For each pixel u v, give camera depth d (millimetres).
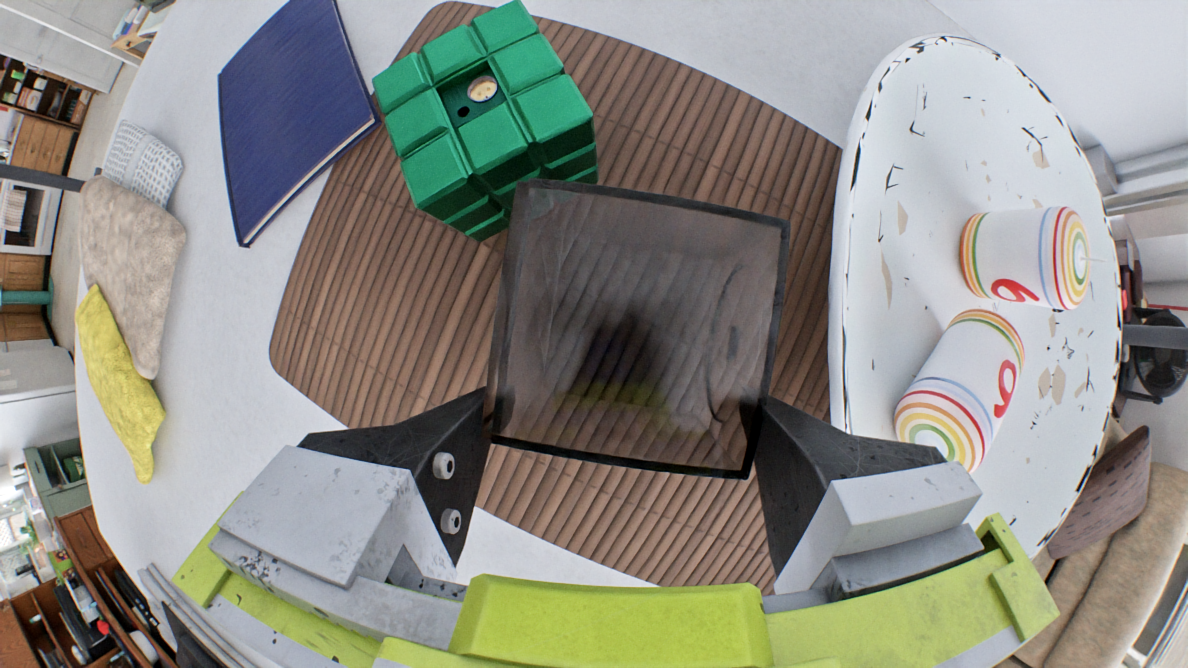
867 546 53
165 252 179
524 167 126
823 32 165
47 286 1360
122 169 159
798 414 94
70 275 1273
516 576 191
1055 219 78
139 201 163
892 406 140
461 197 125
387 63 185
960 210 143
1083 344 120
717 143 172
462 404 107
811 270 171
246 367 200
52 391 907
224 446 206
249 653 223
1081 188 102
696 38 172
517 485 186
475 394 116
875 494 55
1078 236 72
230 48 196
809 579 61
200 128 200
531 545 190
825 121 169
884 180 126
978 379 100
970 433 94
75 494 829
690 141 173
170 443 214
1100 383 106
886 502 53
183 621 205
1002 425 145
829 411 173
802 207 170
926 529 51
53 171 1070
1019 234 100
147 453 192
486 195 137
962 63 108
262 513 54
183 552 223
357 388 190
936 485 53
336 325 190
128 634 458
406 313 186
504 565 191
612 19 175
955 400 101
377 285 187
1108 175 106
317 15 173
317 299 190
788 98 170
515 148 113
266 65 179
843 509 54
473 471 102
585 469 183
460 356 185
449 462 81
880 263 133
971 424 94
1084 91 88
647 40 174
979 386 99
